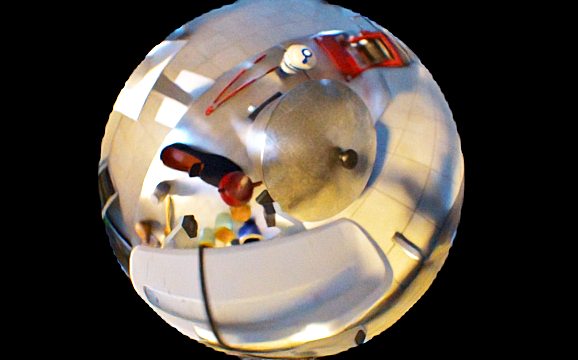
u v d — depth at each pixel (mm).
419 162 299
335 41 323
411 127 388
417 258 147
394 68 835
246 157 423
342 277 56
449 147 156
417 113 374
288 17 638
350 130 222
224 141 379
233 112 356
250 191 339
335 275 58
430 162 252
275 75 350
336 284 53
